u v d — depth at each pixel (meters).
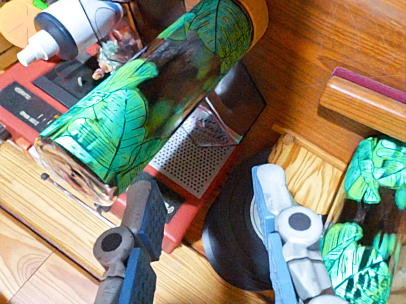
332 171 0.386
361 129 0.329
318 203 0.361
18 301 0.476
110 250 0.104
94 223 0.551
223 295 0.533
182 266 0.543
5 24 0.386
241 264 0.357
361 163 0.301
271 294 0.549
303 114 0.360
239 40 0.259
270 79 0.348
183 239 0.583
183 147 0.426
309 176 0.376
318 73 0.307
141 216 0.115
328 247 0.254
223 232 0.366
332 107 0.292
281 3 0.275
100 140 0.177
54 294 0.489
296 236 0.096
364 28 0.252
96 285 0.505
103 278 0.104
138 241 0.113
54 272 0.503
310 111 0.350
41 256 0.511
